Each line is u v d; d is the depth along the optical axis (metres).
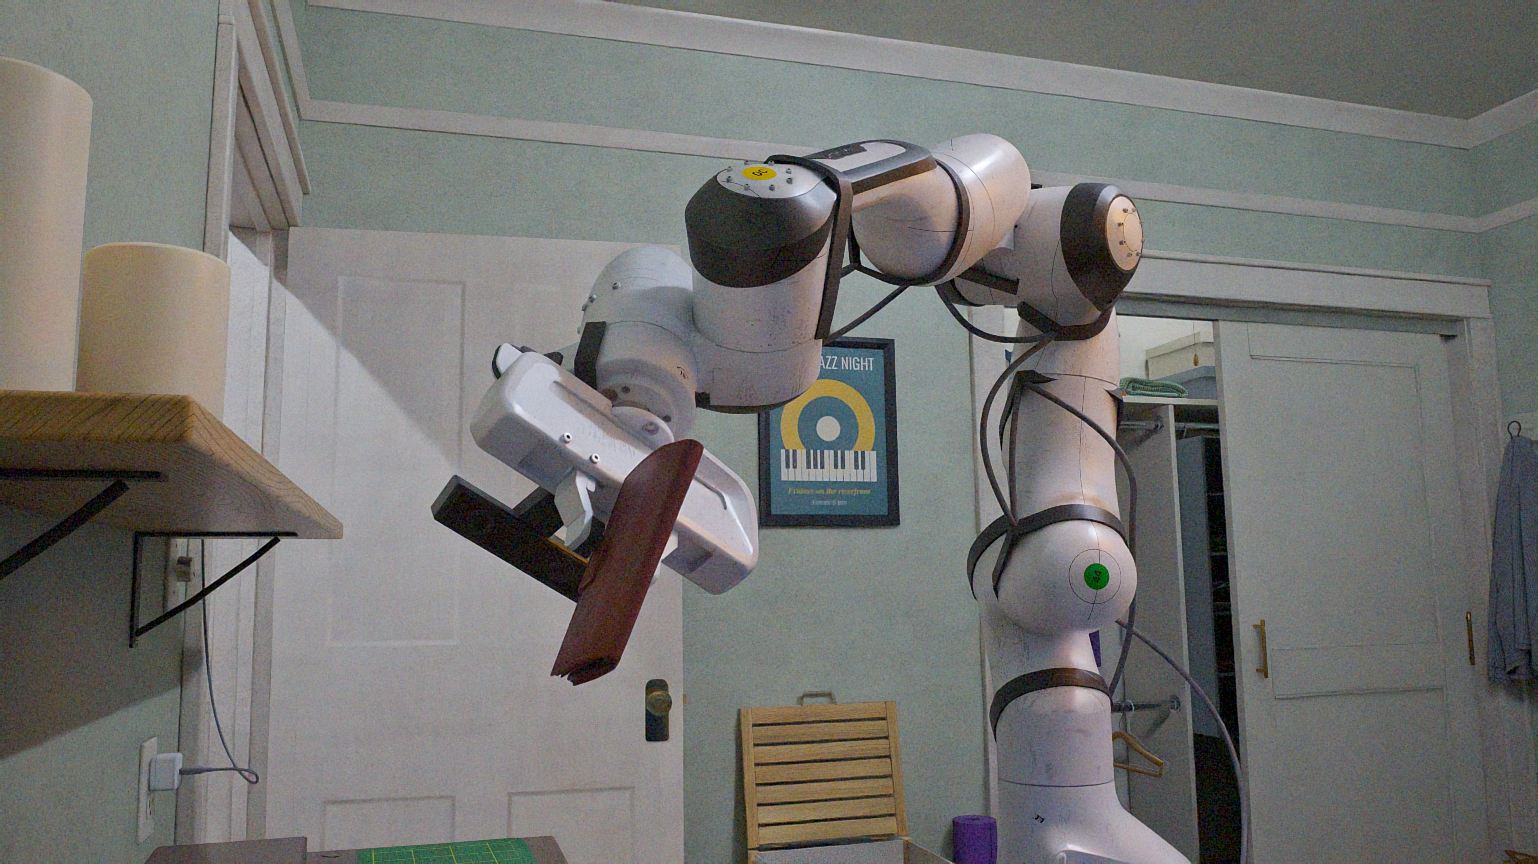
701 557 0.728
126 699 1.243
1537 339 3.559
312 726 2.445
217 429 0.567
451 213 2.805
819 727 2.870
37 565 0.942
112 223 1.142
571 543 0.646
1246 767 3.293
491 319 2.647
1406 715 3.487
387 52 2.812
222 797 2.418
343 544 2.513
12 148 0.517
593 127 2.912
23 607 0.910
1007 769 1.088
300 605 2.473
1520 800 3.495
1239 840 4.051
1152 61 3.312
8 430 0.484
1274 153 3.570
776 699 2.877
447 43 2.858
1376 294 3.591
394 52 2.817
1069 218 1.036
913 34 3.134
